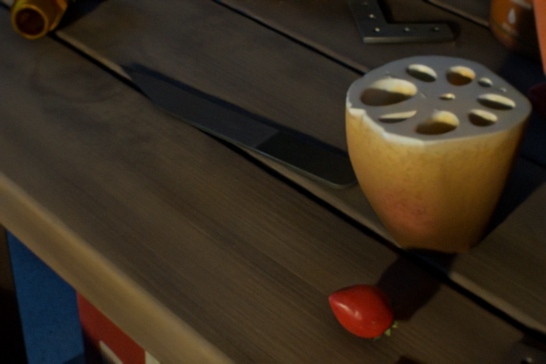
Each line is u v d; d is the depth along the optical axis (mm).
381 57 628
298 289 446
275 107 574
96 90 584
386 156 415
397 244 477
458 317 433
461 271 459
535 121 570
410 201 427
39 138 541
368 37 641
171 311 432
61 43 633
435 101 430
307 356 412
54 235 484
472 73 454
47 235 490
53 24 638
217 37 644
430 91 437
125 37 641
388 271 458
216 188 507
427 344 419
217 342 417
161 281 447
